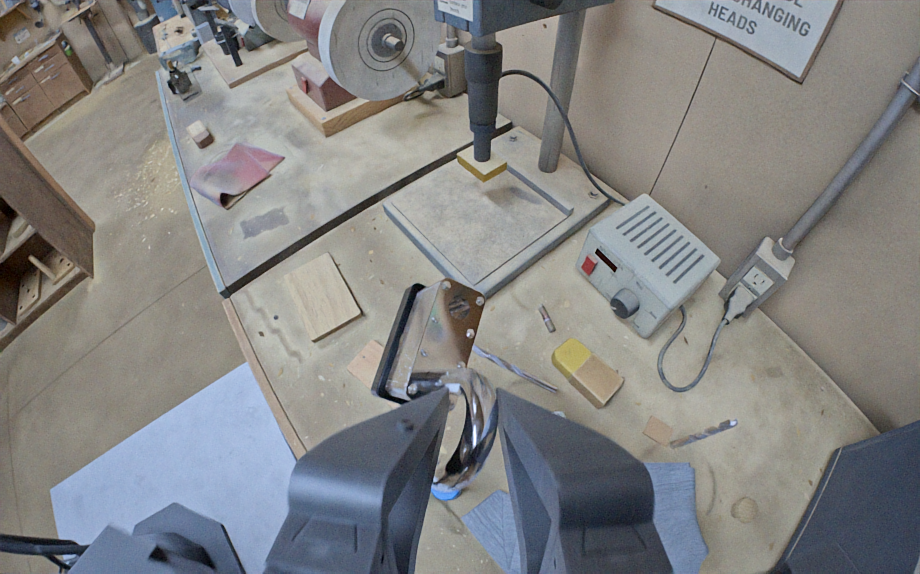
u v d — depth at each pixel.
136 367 1.333
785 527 0.303
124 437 1.159
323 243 0.557
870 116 0.231
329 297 0.493
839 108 0.256
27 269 1.551
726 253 0.482
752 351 0.432
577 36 0.394
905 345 0.281
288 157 0.678
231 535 0.379
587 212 0.538
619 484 0.061
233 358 1.363
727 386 0.410
